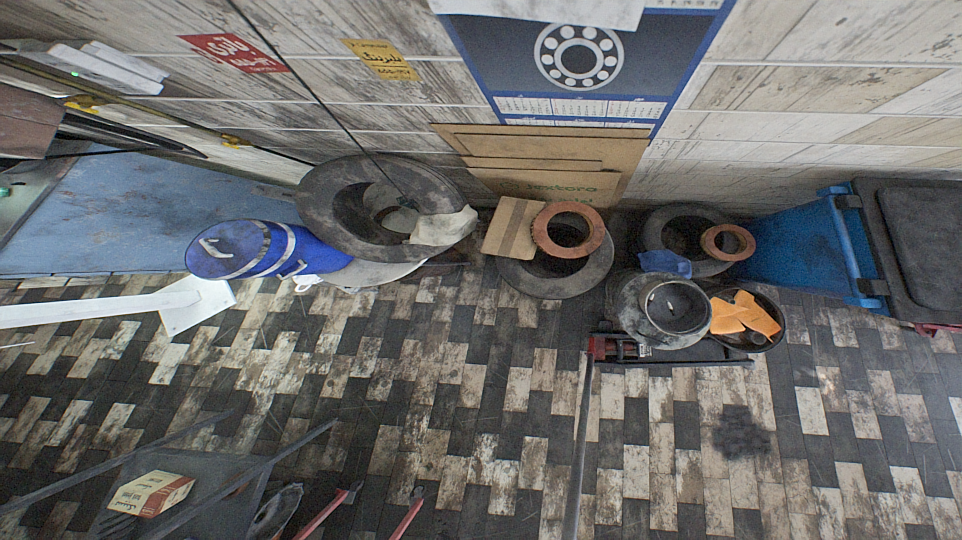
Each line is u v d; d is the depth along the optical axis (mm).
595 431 1381
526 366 1495
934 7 322
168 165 967
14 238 716
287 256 838
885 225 761
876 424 1357
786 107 537
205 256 771
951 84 450
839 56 403
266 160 1046
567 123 642
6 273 709
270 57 465
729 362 1391
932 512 1235
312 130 753
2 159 642
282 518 1252
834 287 884
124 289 1716
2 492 1364
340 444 1393
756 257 1327
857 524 1229
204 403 1477
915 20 340
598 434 1376
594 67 450
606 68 451
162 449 1163
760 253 1297
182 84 560
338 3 356
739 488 1285
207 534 1041
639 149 733
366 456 1372
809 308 1557
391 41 417
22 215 719
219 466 1116
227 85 556
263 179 1361
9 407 1499
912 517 1231
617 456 1342
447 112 620
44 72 504
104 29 421
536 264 1357
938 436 1332
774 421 1373
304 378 1506
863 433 1345
